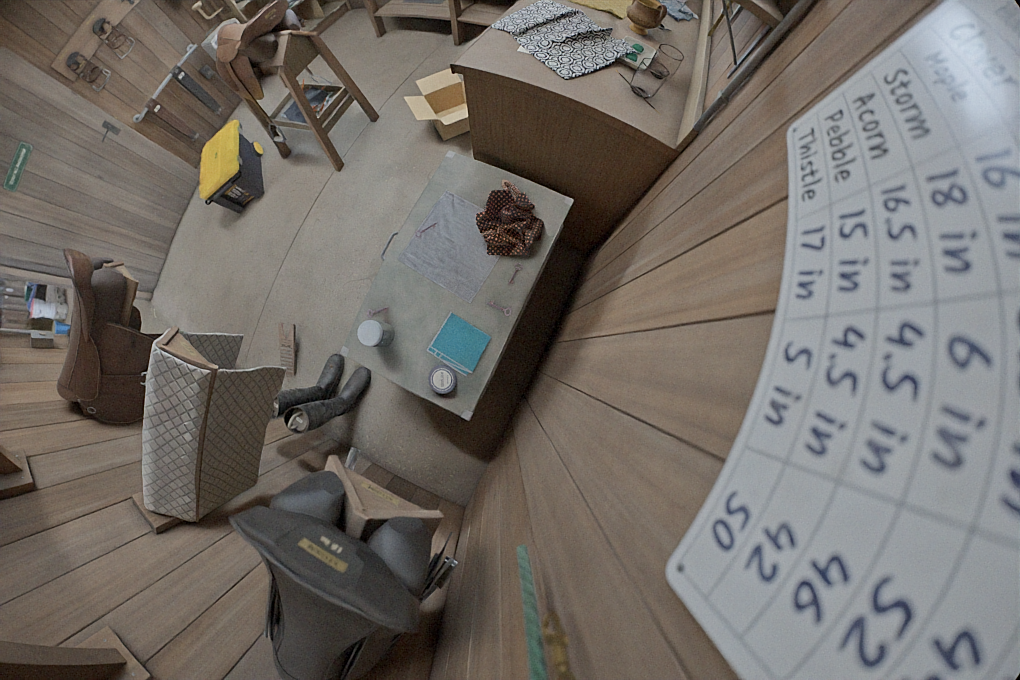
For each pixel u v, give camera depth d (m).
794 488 0.107
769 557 0.097
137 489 0.375
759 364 0.190
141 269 1.245
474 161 0.931
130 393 0.507
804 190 0.161
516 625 0.314
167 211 1.301
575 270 1.462
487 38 0.580
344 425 1.430
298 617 0.280
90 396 0.349
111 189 0.724
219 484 0.546
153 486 0.360
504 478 0.923
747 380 0.198
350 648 0.299
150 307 1.453
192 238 1.473
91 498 0.215
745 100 0.294
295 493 0.331
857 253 0.102
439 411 1.435
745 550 0.116
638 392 0.387
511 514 0.650
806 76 0.143
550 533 0.411
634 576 0.202
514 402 1.438
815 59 0.119
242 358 1.441
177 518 0.412
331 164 1.486
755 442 0.156
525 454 0.826
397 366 0.904
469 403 0.901
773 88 0.215
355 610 0.201
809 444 0.110
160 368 0.370
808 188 0.156
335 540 0.275
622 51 0.549
